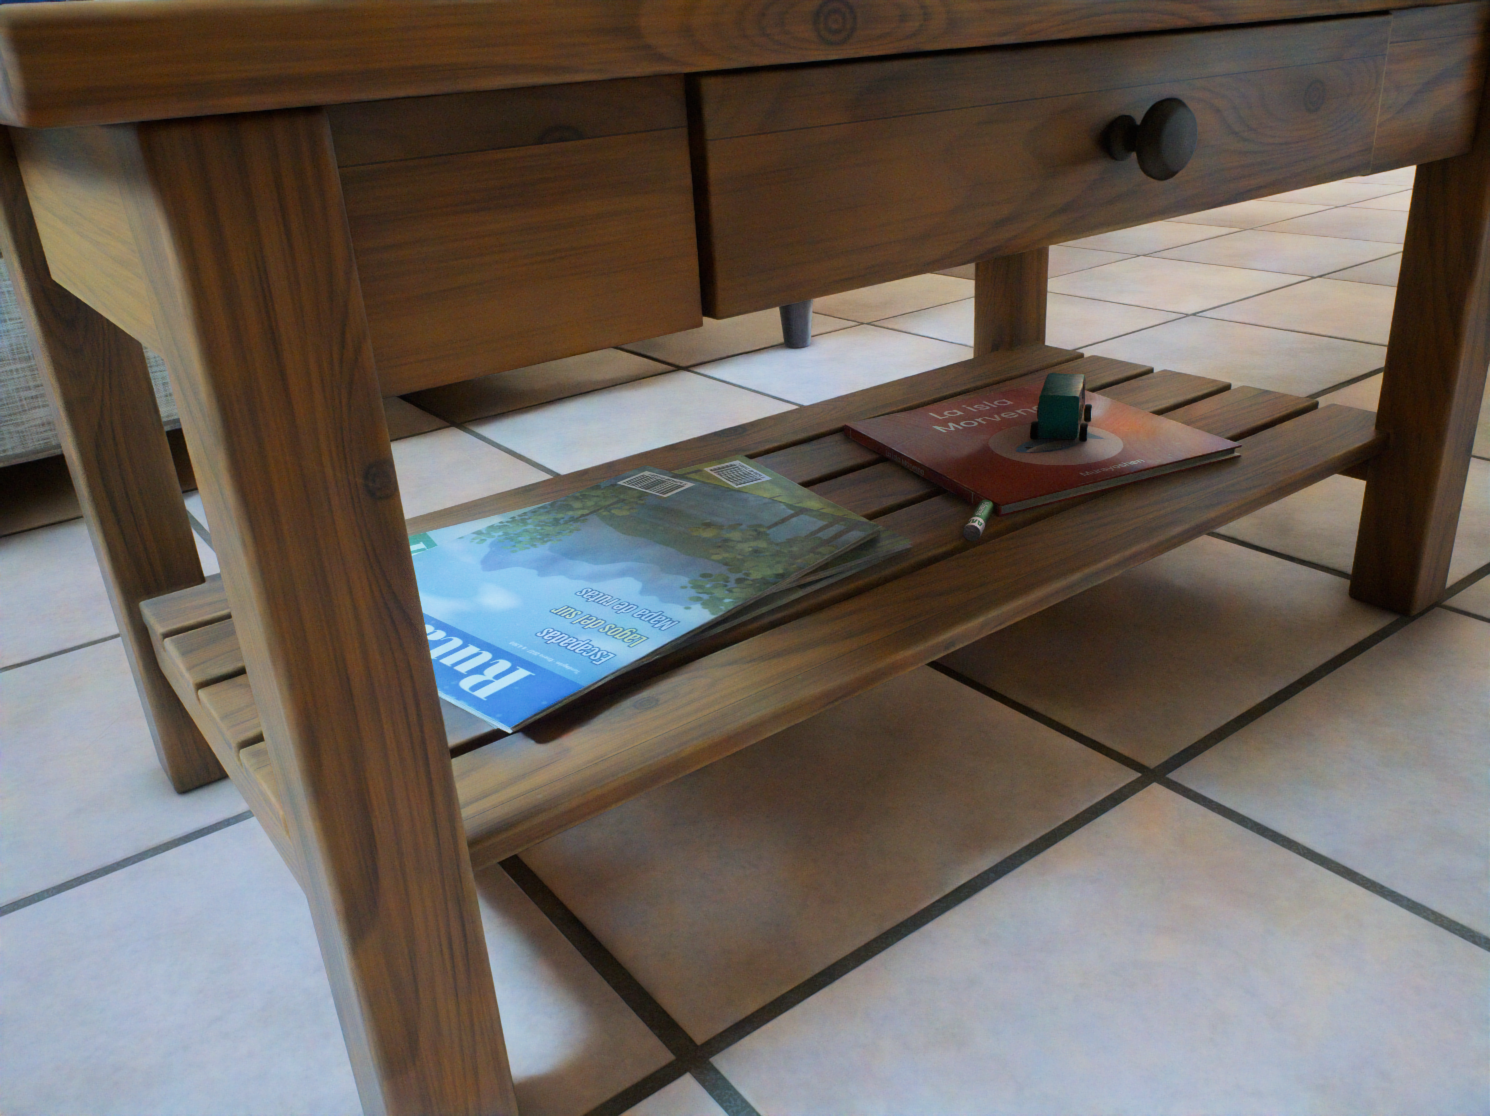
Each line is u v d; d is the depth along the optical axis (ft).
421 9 1.009
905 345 5.554
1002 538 2.366
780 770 2.457
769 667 1.948
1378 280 6.183
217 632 2.193
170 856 2.316
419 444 4.623
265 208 1.073
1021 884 2.092
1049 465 2.641
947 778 2.395
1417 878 2.045
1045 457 2.689
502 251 1.272
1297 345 5.148
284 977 1.992
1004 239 1.701
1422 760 2.354
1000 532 2.423
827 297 6.619
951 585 2.186
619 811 2.361
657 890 2.137
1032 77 1.640
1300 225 7.755
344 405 1.169
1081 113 1.719
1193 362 5.007
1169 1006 1.819
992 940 1.970
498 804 1.644
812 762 2.476
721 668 1.955
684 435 4.523
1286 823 2.202
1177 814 2.245
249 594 1.195
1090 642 2.869
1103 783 2.348
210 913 2.153
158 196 1.023
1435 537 2.819
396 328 1.227
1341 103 2.109
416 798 1.349
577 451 4.426
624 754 1.739
